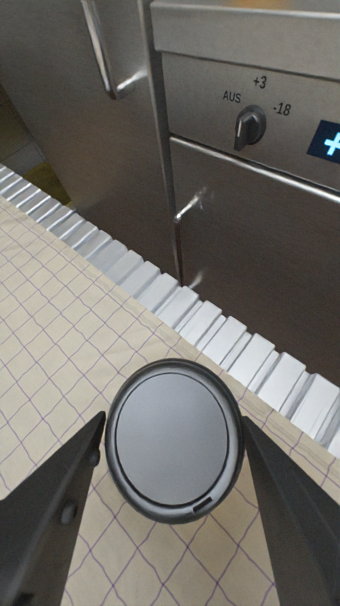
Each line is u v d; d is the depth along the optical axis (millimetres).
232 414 88
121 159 528
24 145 1347
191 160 388
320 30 187
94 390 204
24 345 233
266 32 210
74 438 85
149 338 219
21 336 238
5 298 264
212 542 150
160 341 217
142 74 332
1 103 1172
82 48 371
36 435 193
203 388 96
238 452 82
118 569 150
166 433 90
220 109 298
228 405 89
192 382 97
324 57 197
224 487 77
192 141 371
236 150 294
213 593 139
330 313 432
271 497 71
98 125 492
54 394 207
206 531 152
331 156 253
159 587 143
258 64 230
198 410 92
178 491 80
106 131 489
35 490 65
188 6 235
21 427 197
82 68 403
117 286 252
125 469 86
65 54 406
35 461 184
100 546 156
